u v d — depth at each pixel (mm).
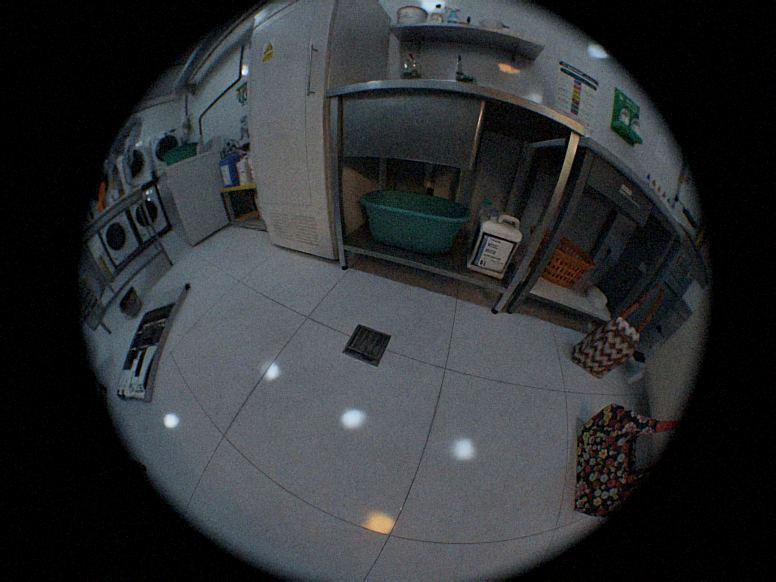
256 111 482
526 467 302
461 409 496
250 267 962
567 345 675
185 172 749
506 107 327
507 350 673
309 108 467
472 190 1024
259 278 892
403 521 215
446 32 299
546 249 569
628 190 242
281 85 386
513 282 688
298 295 826
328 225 843
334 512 219
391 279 970
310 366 574
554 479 228
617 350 388
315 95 424
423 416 480
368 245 892
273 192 808
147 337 369
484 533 147
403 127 478
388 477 327
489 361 635
